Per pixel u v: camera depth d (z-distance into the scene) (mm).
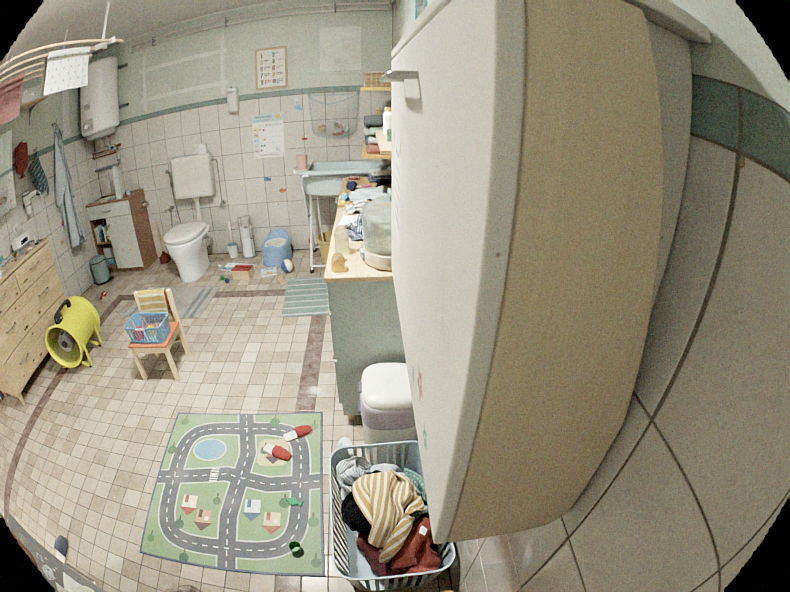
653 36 182
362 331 1619
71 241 2723
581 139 194
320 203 3621
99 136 2686
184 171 3196
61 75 1203
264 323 2688
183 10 2228
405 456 1603
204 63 2843
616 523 314
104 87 2466
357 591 1115
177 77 2866
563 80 177
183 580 1033
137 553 1078
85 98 2395
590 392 295
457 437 308
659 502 252
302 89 3083
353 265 1566
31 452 1329
